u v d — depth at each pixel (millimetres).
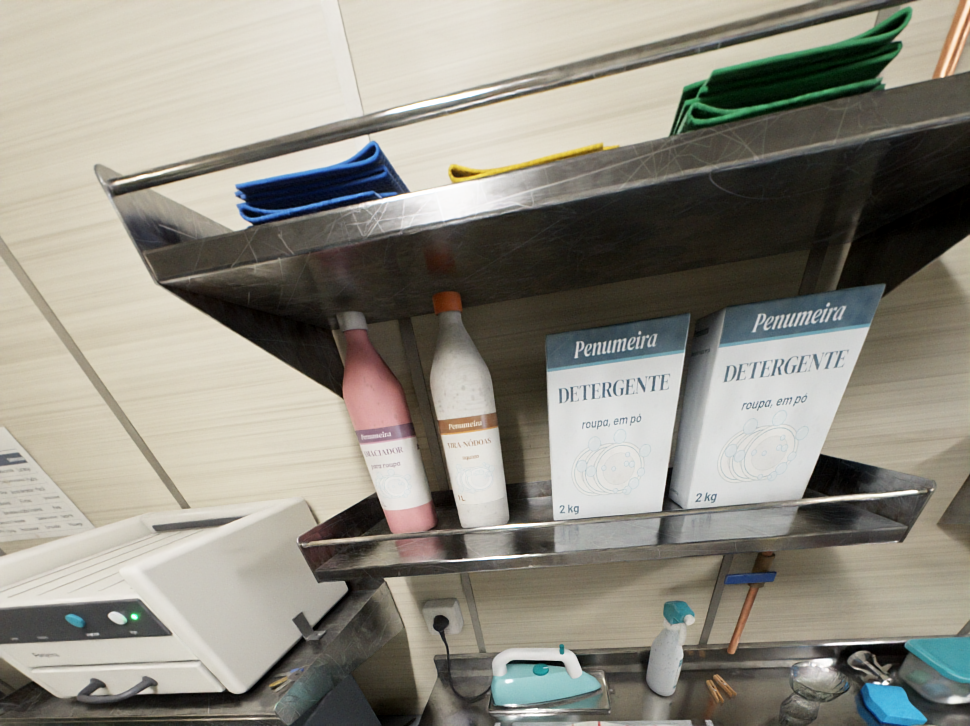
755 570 693
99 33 384
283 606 617
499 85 226
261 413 611
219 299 351
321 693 580
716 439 440
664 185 249
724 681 819
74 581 496
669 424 436
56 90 410
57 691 569
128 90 406
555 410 435
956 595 737
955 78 211
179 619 451
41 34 387
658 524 469
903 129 224
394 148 420
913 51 358
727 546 407
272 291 346
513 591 808
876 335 494
